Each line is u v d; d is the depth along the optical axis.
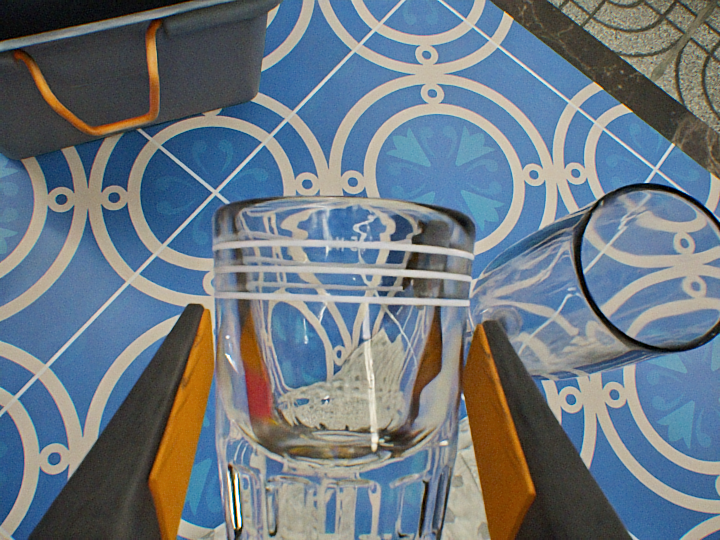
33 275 0.359
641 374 0.395
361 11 0.433
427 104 0.422
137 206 0.377
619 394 0.390
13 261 0.359
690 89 1.364
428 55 0.431
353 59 0.423
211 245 0.378
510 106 0.430
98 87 0.324
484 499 0.108
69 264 0.363
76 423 0.343
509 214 0.410
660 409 0.391
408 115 0.418
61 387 0.346
